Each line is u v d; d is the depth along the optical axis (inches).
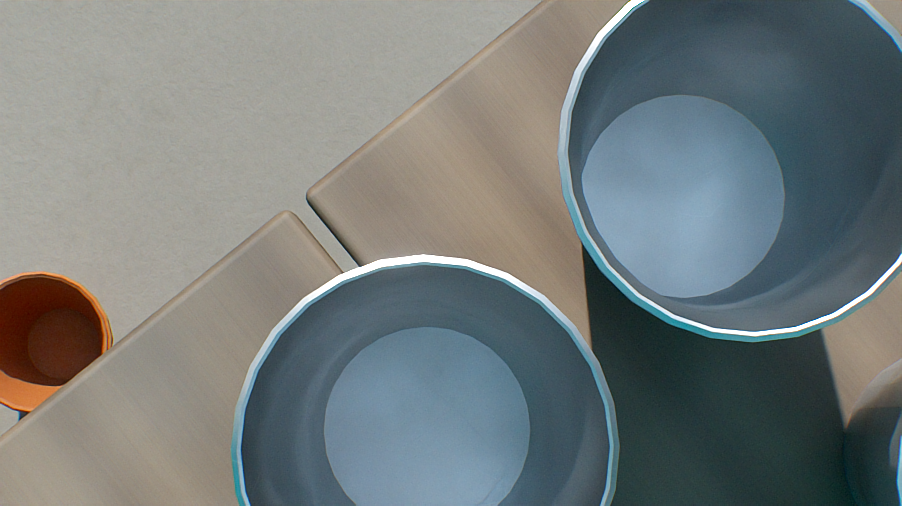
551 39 17.19
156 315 17.03
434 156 17.11
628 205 17.02
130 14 35.05
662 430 16.97
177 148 34.90
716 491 16.94
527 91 17.16
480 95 17.15
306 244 17.06
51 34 35.01
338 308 13.67
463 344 16.93
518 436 16.88
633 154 17.05
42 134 34.89
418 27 35.08
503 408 16.89
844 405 17.00
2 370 33.16
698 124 17.07
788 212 16.84
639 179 17.04
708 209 17.02
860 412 16.39
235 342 16.99
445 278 13.55
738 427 16.98
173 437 16.93
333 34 35.05
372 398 16.89
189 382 16.97
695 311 13.65
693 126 17.07
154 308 34.70
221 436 16.94
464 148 17.12
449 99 17.15
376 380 16.90
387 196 17.09
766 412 16.99
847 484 16.95
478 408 16.89
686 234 17.01
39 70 34.97
